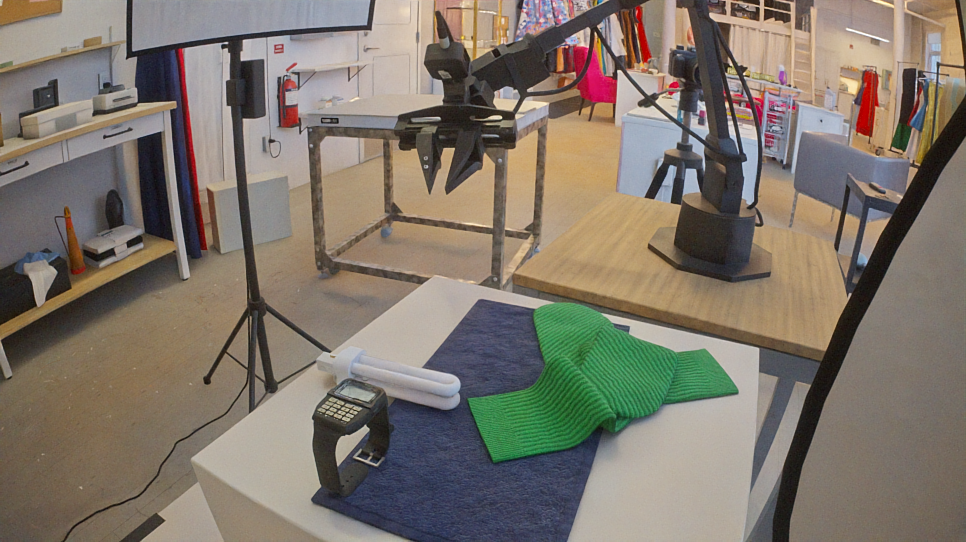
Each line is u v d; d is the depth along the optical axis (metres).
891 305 0.199
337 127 2.322
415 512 0.372
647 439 0.450
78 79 2.247
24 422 1.464
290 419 0.466
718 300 0.692
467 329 0.613
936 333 0.190
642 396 0.485
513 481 0.404
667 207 1.058
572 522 0.363
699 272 0.765
